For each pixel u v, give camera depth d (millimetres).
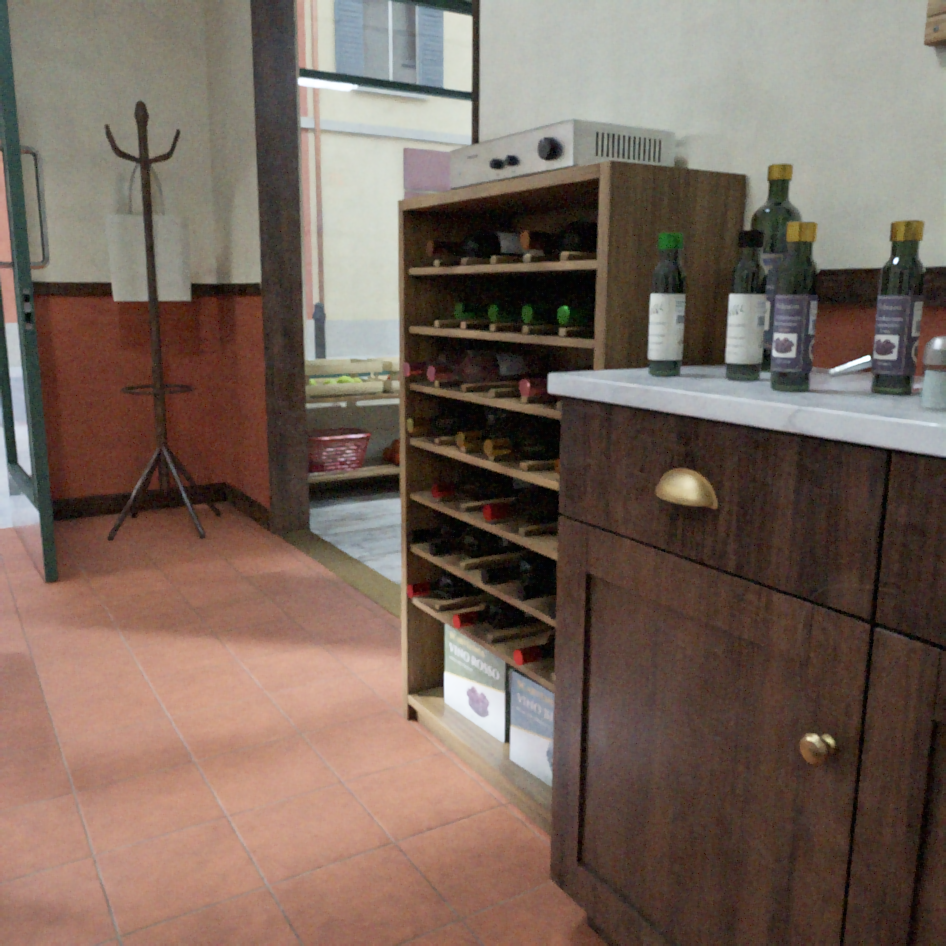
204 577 3298
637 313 1447
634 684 1243
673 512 1132
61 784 1907
